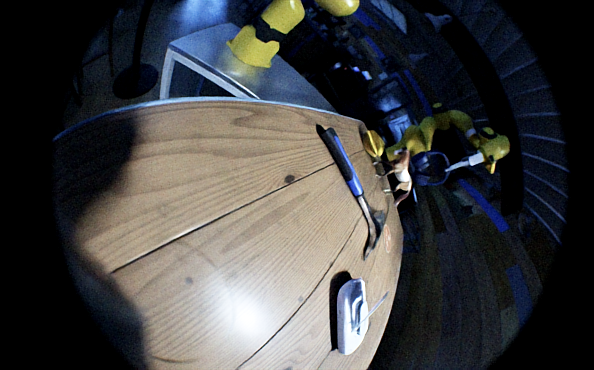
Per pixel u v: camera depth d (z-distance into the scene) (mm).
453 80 1682
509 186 752
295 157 214
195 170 106
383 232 422
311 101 568
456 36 626
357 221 303
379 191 511
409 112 3825
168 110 90
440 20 394
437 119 653
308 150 244
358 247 275
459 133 2677
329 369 106
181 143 99
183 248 80
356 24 3416
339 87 4279
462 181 2523
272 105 210
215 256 97
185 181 97
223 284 92
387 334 815
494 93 622
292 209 180
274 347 88
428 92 3208
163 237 70
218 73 264
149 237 60
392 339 725
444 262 1230
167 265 64
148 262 52
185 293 65
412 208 3031
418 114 3670
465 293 638
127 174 55
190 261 80
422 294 1047
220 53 269
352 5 189
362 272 261
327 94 3636
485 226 1087
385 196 569
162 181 80
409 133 630
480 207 1416
